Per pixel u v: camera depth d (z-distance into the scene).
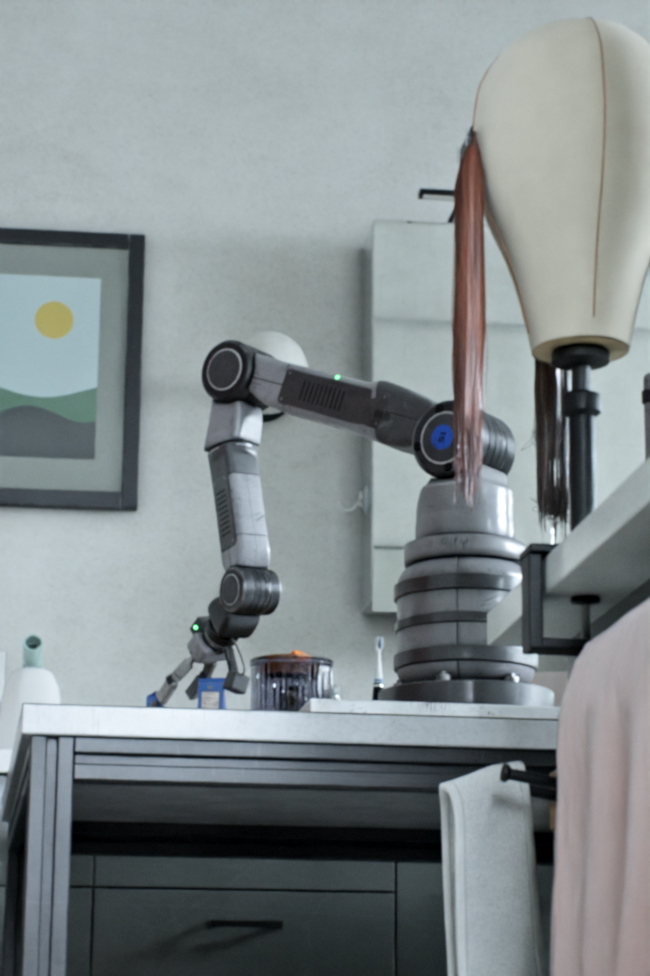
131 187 4.249
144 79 4.304
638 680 1.480
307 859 3.262
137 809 3.043
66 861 2.312
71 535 4.077
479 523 2.634
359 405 2.772
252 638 4.072
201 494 4.124
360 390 2.777
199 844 3.214
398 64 4.375
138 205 4.242
